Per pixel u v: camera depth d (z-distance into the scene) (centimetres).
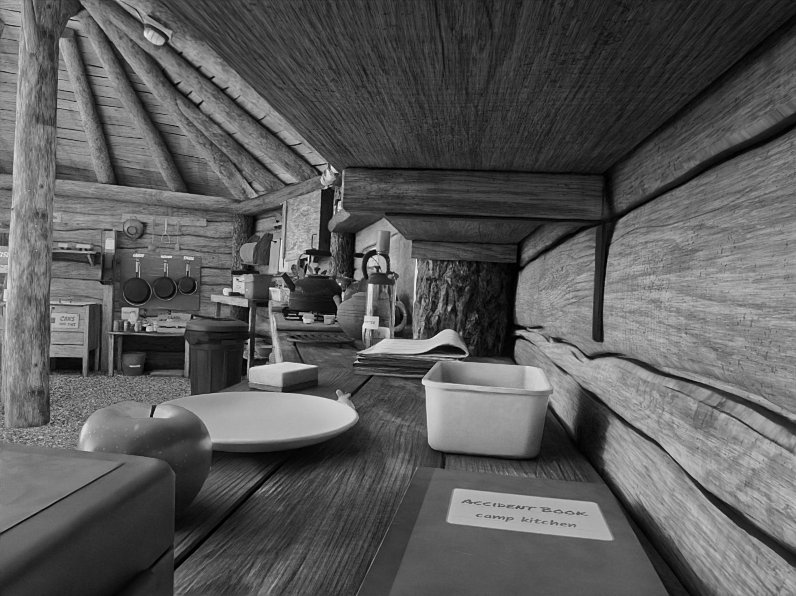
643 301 41.7
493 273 135.5
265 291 504.4
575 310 66.0
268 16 24.7
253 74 31.8
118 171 589.2
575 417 65.5
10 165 573.1
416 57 28.5
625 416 45.0
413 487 39.6
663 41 24.9
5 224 568.5
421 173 54.7
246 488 41.3
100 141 521.2
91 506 16.0
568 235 87.8
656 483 38.3
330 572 29.7
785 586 22.4
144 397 475.5
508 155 48.1
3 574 12.1
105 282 582.8
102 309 594.2
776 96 24.7
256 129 451.9
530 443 51.2
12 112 499.6
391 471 47.1
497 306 137.6
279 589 27.7
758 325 25.1
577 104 34.2
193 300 614.7
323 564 30.6
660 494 37.3
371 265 347.8
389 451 53.0
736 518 28.4
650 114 35.1
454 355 98.7
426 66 29.6
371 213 57.3
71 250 563.5
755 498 24.4
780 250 23.6
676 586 29.4
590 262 60.4
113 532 16.3
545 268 93.1
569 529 33.3
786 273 23.0
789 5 20.9
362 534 34.7
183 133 536.0
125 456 20.7
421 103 35.7
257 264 569.6
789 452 22.8
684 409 33.5
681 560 32.6
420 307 142.9
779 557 23.6
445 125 40.3
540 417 51.1
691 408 32.7
